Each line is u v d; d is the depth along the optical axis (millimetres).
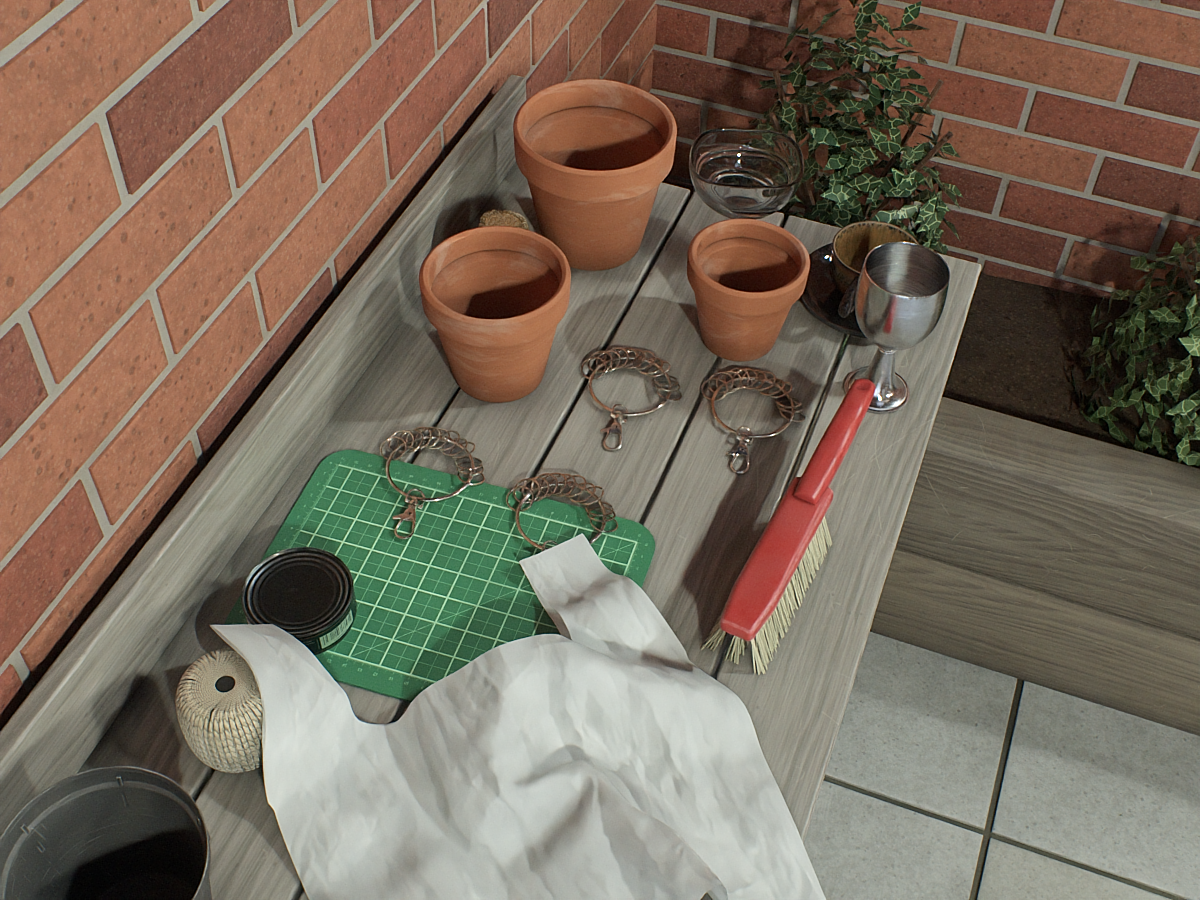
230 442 1087
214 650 1063
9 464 869
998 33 1797
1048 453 1736
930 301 1142
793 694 1050
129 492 1013
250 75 1004
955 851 1819
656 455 1209
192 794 983
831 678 1060
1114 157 1866
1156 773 1904
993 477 1728
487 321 1141
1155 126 1807
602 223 1307
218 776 991
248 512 1126
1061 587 1824
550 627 1082
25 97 784
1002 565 1836
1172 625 1798
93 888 918
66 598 978
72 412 917
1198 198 1857
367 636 1072
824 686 1055
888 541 1152
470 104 1411
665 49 2006
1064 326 1975
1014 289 2048
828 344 1309
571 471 1194
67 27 800
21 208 809
